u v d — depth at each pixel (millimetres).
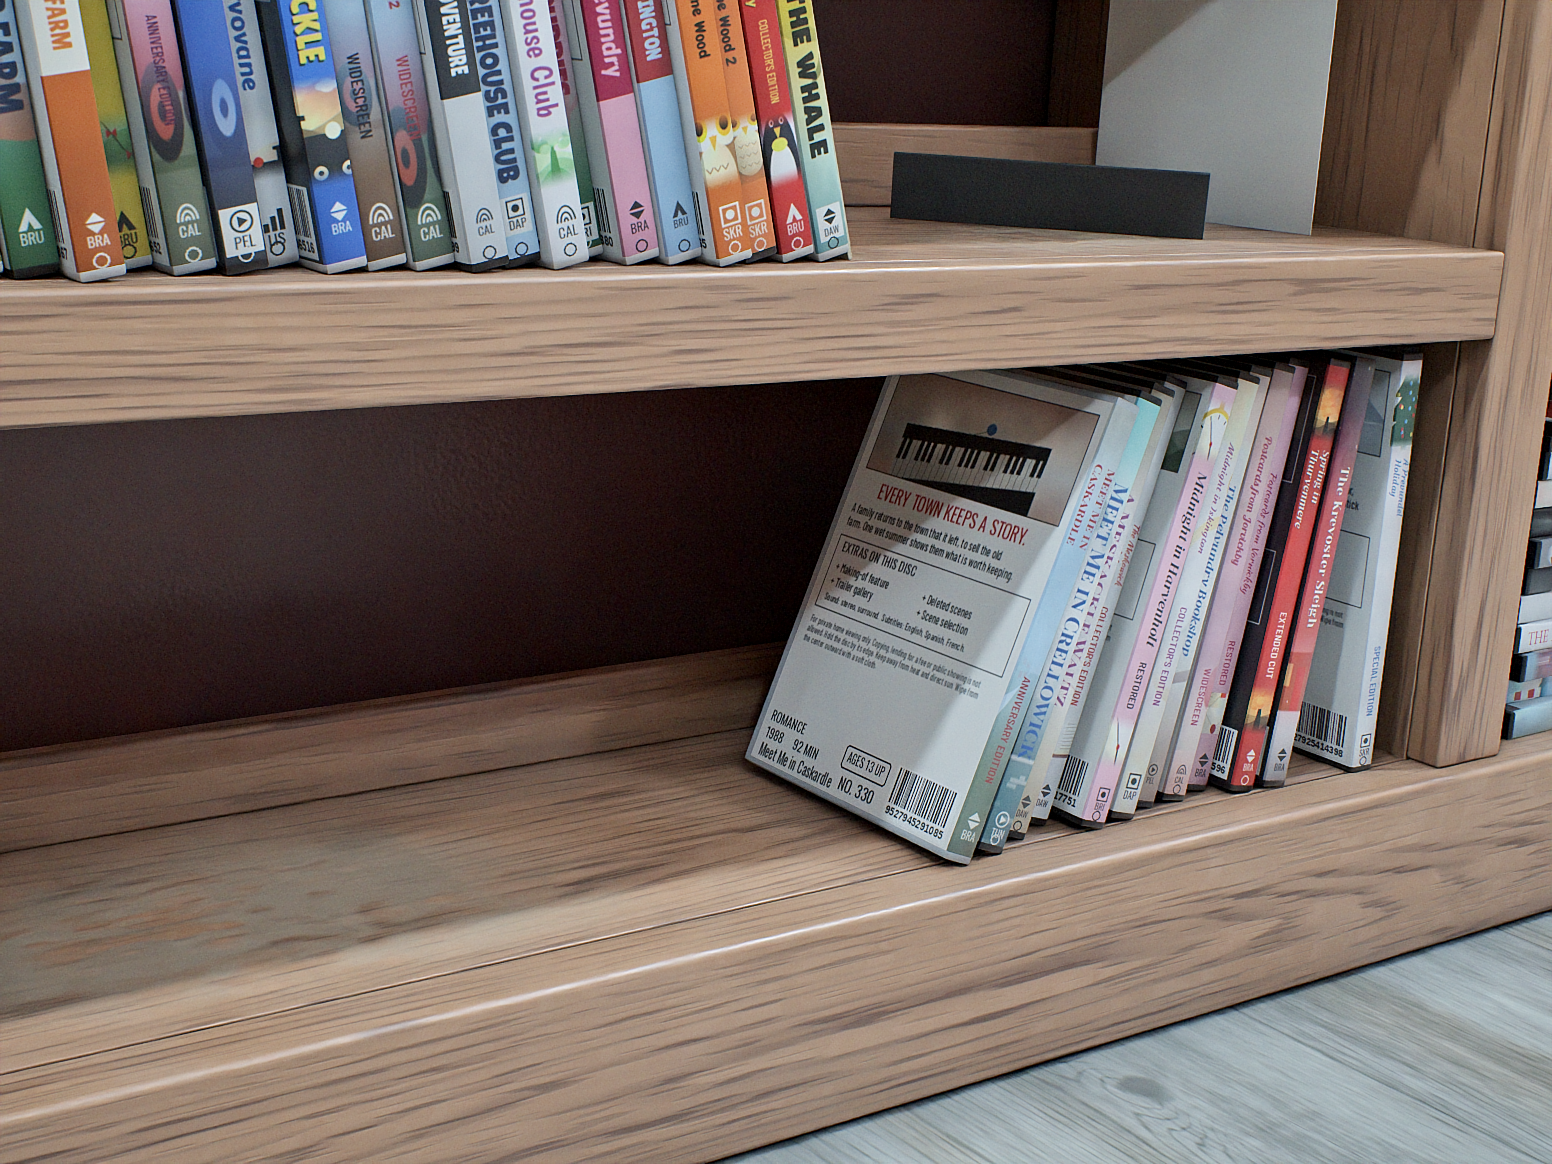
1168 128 1071
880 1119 886
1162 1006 969
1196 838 959
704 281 760
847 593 984
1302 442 993
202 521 999
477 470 1075
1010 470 933
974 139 1063
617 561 1134
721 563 1173
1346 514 1039
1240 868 979
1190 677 988
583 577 1124
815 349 794
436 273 716
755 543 1183
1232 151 1049
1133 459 917
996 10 1197
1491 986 1045
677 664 1031
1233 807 997
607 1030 794
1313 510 1000
